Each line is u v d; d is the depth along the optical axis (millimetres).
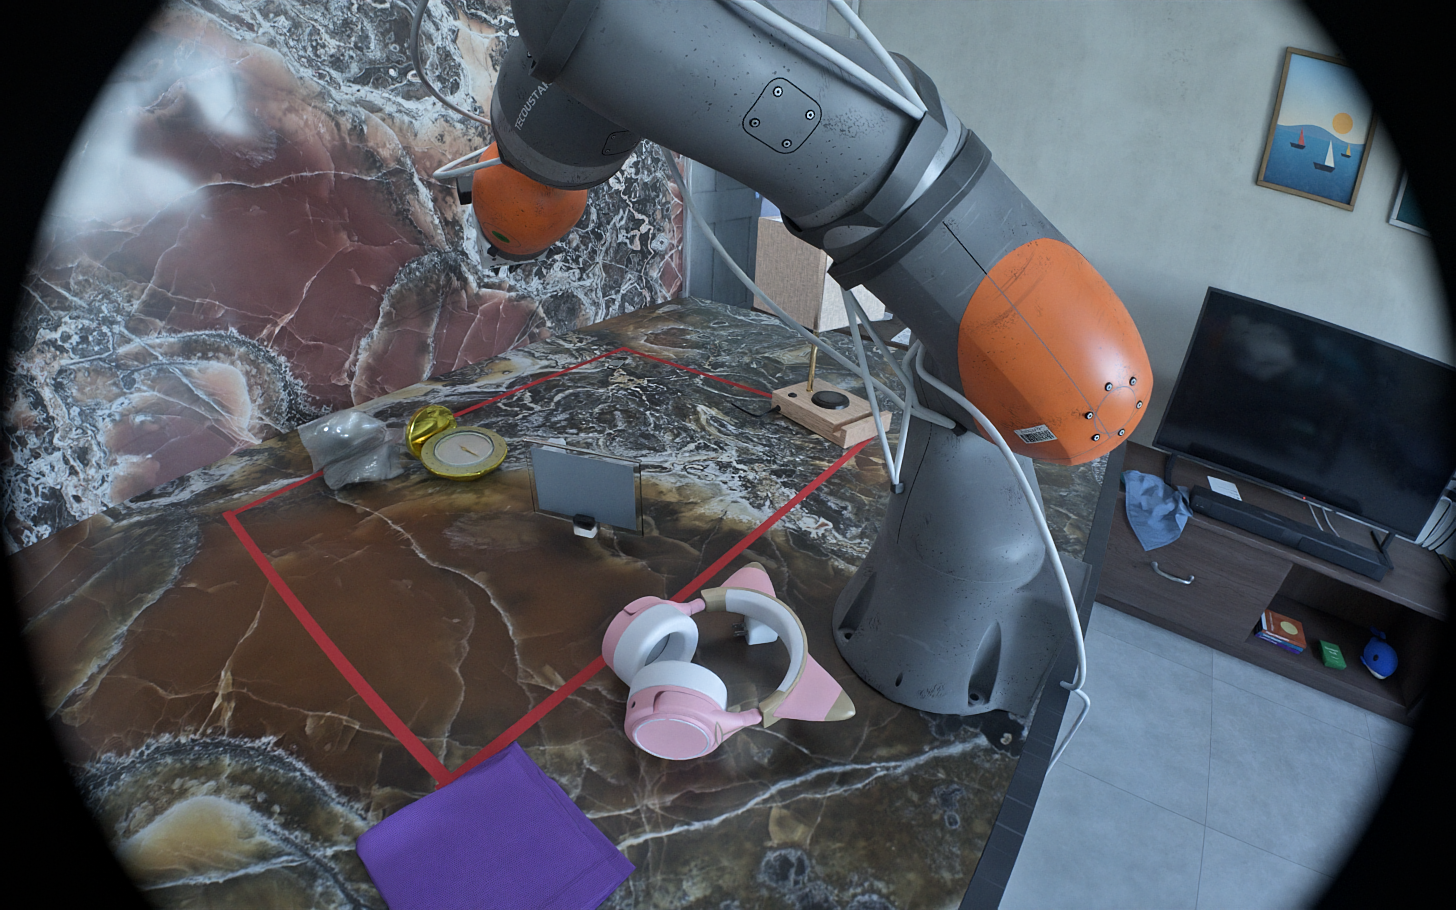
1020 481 419
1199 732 1487
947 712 595
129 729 484
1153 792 1337
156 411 835
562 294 1516
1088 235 1988
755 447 1076
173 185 747
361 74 926
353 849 435
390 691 585
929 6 1954
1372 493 1466
